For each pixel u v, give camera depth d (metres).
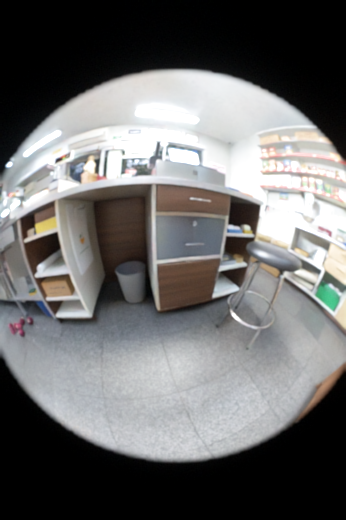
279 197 1.367
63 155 0.351
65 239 0.451
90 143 1.072
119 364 0.483
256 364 0.462
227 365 0.502
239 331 0.721
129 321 0.791
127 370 0.460
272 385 0.288
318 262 0.776
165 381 0.431
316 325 0.528
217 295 0.956
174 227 0.597
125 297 0.971
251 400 0.254
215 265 0.767
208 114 0.888
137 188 0.545
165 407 0.288
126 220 1.008
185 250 0.676
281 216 1.450
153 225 0.556
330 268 0.564
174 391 0.378
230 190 0.556
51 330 0.506
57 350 0.395
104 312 0.829
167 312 0.905
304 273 0.971
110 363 0.474
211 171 0.516
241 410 0.215
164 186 0.469
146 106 0.663
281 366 0.379
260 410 0.166
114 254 1.110
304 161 0.543
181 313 0.901
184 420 0.216
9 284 0.281
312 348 0.357
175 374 0.473
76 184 0.493
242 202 0.810
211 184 0.515
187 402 0.318
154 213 0.531
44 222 0.347
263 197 1.713
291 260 0.361
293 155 0.606
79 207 0.577
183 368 0.507
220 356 0.564
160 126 1.360
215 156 2.016
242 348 0.592
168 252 0.649
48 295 0.504
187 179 0.510
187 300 0.833
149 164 0.513
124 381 0.394
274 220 1.614
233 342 0.645
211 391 0.367
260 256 0.441
